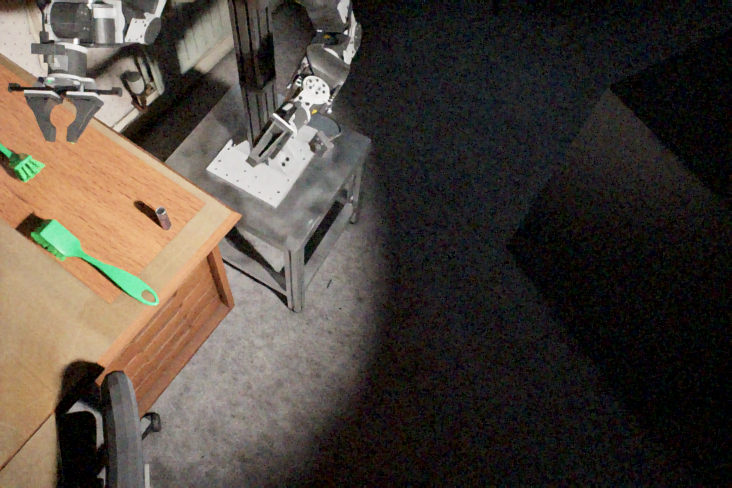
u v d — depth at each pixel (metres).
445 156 2.273
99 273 1.231
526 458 1.730
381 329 1.917
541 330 1.929
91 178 1.349
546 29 2.638
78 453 1.309
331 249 1.941
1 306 1.191
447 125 2.351
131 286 1.195
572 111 2.402
